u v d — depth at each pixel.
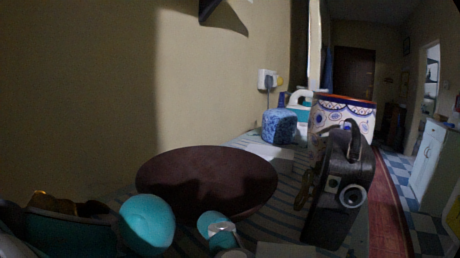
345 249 0.144
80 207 0.140
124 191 0.247
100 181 0.298
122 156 0.334
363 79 3.625
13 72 0.139
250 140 0.489
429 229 0.765
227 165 0.297
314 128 0.250
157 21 0.330
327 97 0.225
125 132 0.332
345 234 0.127
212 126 0.557
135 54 0.313
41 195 0.092
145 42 0.323
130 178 0.356
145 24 0.310
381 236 0.925
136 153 0.361
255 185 0.247
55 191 0.221
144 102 0.355
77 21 0.204
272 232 0.185
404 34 2.418
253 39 0.658
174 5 0.350
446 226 0.133
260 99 0.799
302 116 0.665
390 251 0.762
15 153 0.159
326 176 0.132
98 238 0.051
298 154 0.401
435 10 0.974
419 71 1.897
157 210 0.052
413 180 1.325
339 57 3.873
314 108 0.254
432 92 2.460
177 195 0.248
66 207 0.098
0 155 0.135
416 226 0.871
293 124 0.444
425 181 1.048
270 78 0.718
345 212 0.125
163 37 0.354
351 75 3.796
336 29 3.705
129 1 0.266
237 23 0.555
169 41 0.369
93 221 0.055
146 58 0.335
